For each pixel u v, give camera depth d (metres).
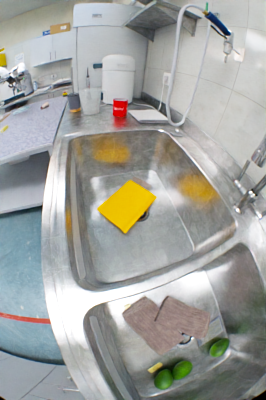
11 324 0.487
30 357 0.319
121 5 0.279
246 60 0.170
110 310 0.349
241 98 0.278
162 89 0.664
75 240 0.309
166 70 0.594
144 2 0.240
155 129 0.593
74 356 0.106
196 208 0.486
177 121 0.660
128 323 0.312
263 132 0.250
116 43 0.581
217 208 0.382
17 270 0.841
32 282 0.814
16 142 0.713
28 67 1.380
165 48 0.497
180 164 0.544
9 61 1.025
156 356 0.231
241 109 0.299
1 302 0.589
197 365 0.172
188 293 0.392
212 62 0.303
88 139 0.539
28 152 0.683
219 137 0.443
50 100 1.462
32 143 0.694
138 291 0.206
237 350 0.150
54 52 1.238
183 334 0.284
